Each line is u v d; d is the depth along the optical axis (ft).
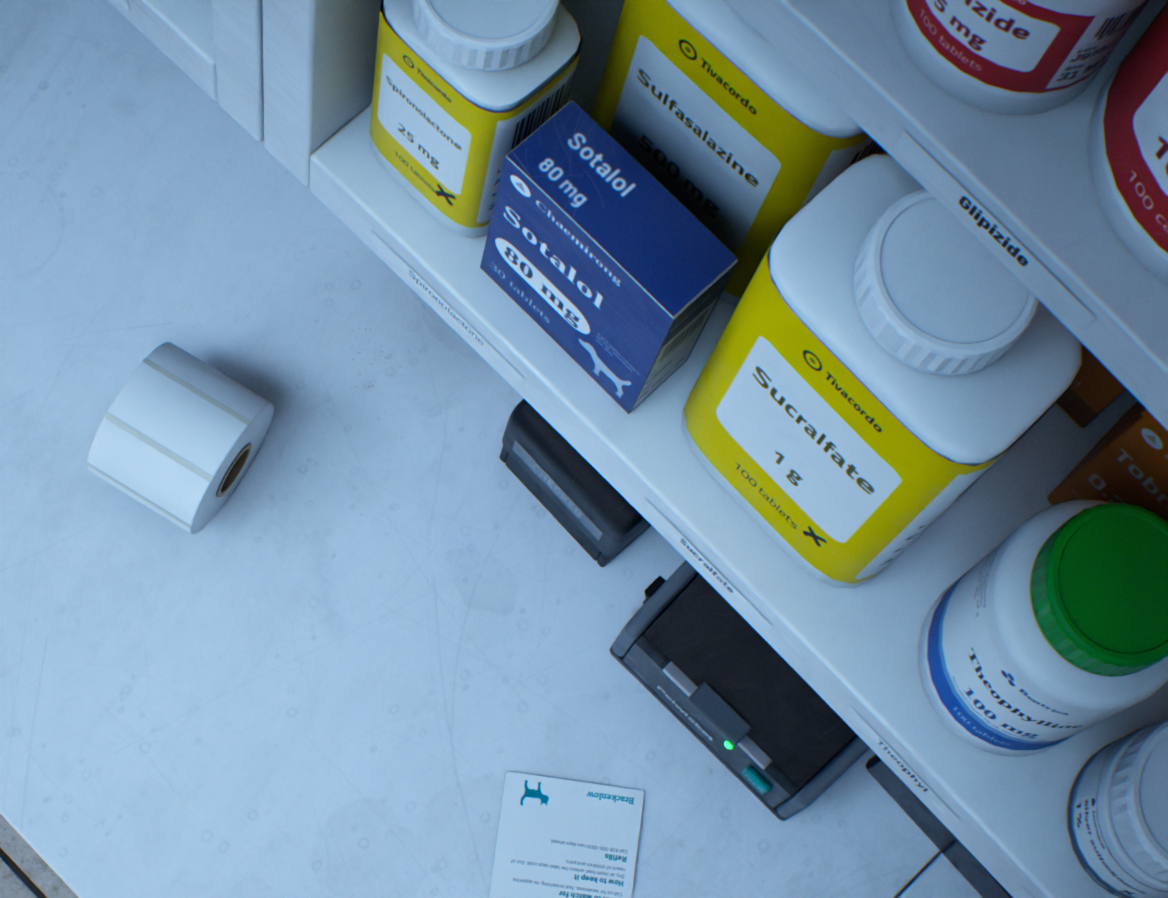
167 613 3.907
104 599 3.913
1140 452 1.930
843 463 1.868
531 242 2.038
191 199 4.046
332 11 1.955
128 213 4.043
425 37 1.888
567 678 3.880
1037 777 2.100
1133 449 1.936
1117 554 1.804
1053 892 2.079
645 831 3.831
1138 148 1.240
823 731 3.555
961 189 1.340
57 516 3.941
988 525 2.145
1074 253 1.313
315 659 3.890
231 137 4.068
